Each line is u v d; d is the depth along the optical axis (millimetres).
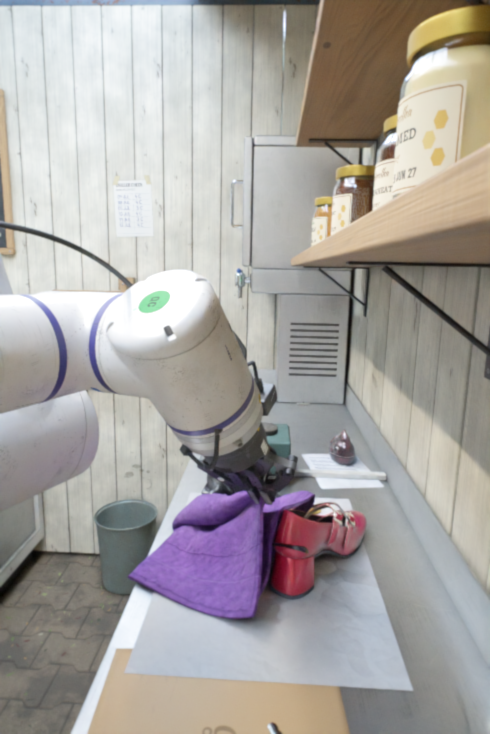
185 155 1859
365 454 1132
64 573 2092
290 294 1497
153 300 412
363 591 646
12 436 535
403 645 555
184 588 631
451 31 271
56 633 1751
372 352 1203
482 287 587
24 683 1538
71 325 431
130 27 1784
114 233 1928
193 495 909
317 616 597
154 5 1769
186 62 1797
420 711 472
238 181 1461
